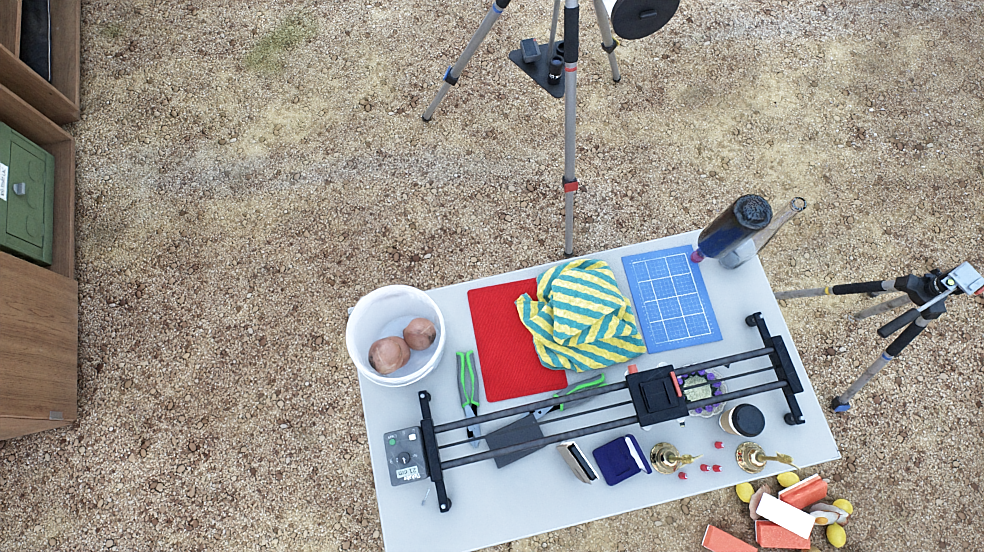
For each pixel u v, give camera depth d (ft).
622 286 4.123
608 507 3.640
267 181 7.163
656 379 3.590
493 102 7.488
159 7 8.116
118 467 6.066
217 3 8.120
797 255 6.711
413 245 6.842
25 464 6.093
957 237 6.748
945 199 6.912
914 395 6.160
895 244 6.733
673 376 3.583
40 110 7.155
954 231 6.774
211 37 7.923
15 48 6.388
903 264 6.650
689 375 3.891
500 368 3.935
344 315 6.571
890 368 6.259
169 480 6.013
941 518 5.758
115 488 5.997
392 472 3.435
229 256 6.839
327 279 6.720
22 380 5.423
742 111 7.373
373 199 7.054
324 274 6.741
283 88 7.621
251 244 6.885
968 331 6.378
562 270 4.090
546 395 3.878
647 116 7.374
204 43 7.891
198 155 7.306
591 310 3.814
